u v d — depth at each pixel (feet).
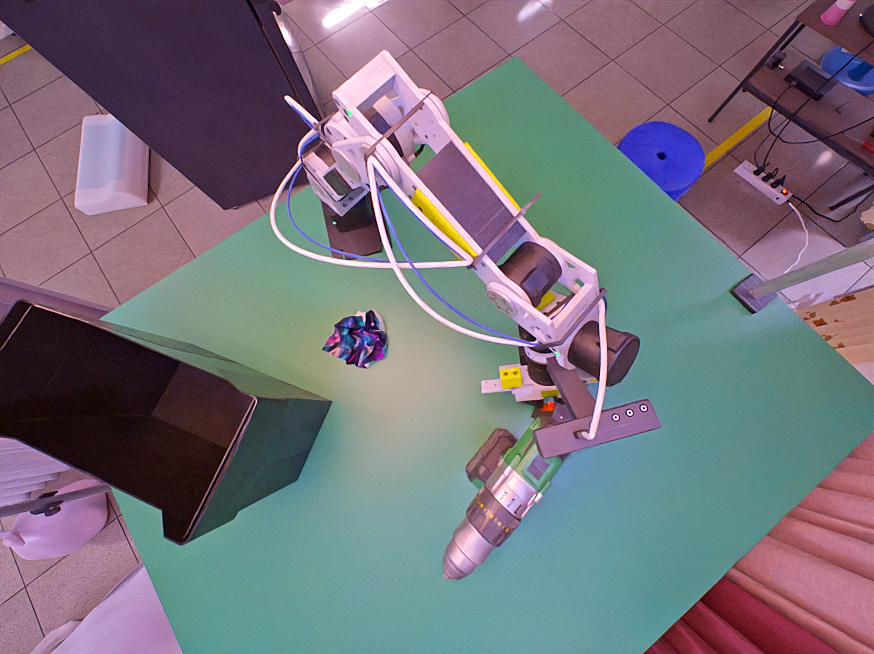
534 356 1.359
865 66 5.586
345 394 1.994
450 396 1.969
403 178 0.977
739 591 2.001
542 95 2.485
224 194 5.327
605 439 1.050
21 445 3.714
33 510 3.376
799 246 5.205
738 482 1.802
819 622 1.679
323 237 2.258
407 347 2.051
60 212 5.850
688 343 1.995
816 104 4.925
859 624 1.582
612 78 6.136
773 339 1.983
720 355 1.971
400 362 2.030
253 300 2.164
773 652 1.830
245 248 2.259
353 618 1.712
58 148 6.200
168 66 3.557
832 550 1.920
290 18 6.810
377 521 1.819
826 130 4.810
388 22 6.679
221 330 2.121
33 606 4.366
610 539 1.758
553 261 1.055
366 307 2.124
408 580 1.745
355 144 0.981
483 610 1.701
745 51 6.180
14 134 6.320
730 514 1.766
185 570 1.794
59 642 3.918
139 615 3.323
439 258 2.190
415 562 1.764
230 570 1.786
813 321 3.019
